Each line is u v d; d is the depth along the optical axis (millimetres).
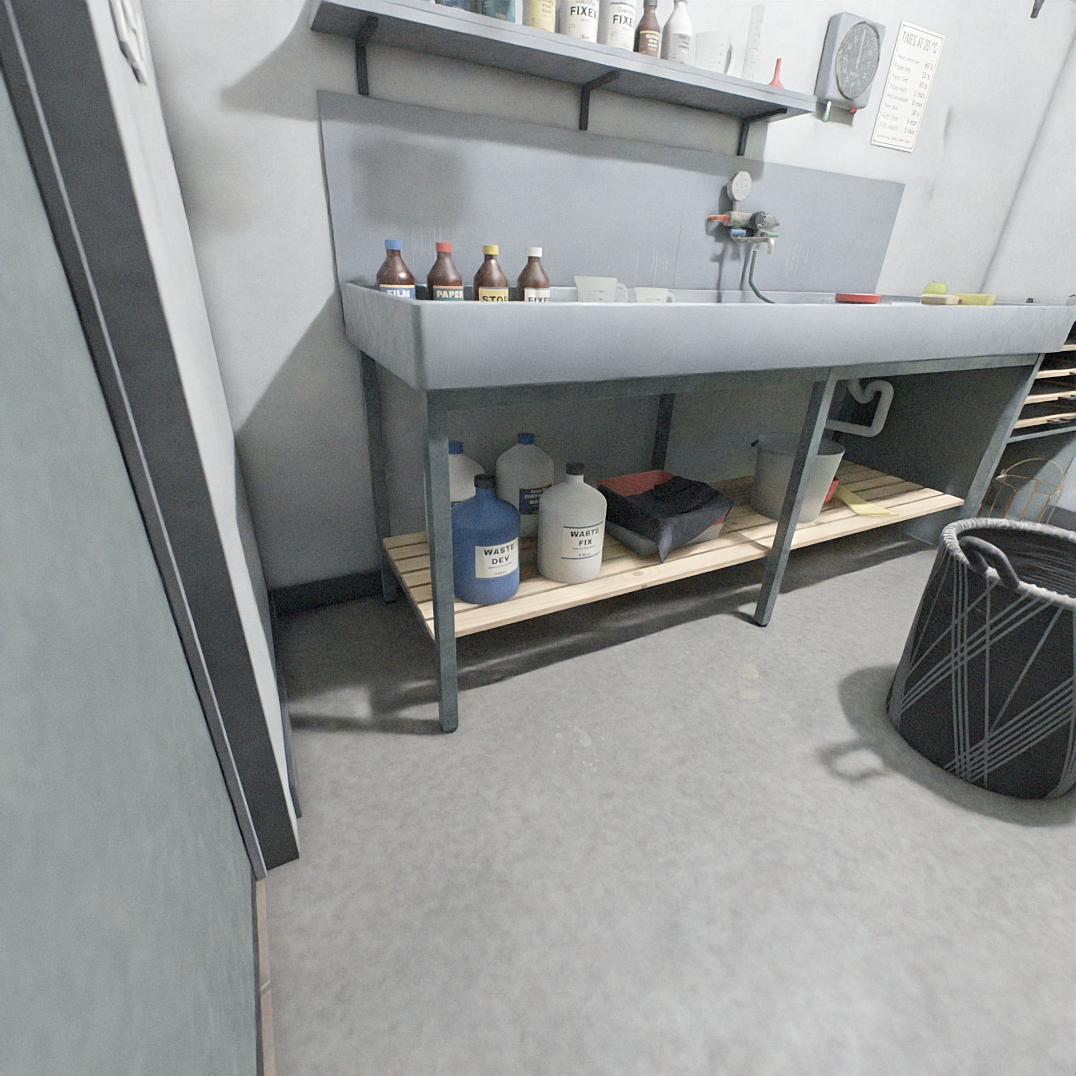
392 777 1135
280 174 1212
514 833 1033
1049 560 1248
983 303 1793
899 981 837
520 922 893
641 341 1006
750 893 948
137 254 543
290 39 1129
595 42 1286
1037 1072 746
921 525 2260
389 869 963
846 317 1224
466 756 1190
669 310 1006
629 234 1631
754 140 1700
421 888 936
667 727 1286
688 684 1423
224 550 703
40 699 320
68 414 457
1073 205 2221
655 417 1977
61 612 371
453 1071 726
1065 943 894
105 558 481
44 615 345
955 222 2270
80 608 405
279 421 1418
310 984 807
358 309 1177
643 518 1480
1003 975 849
